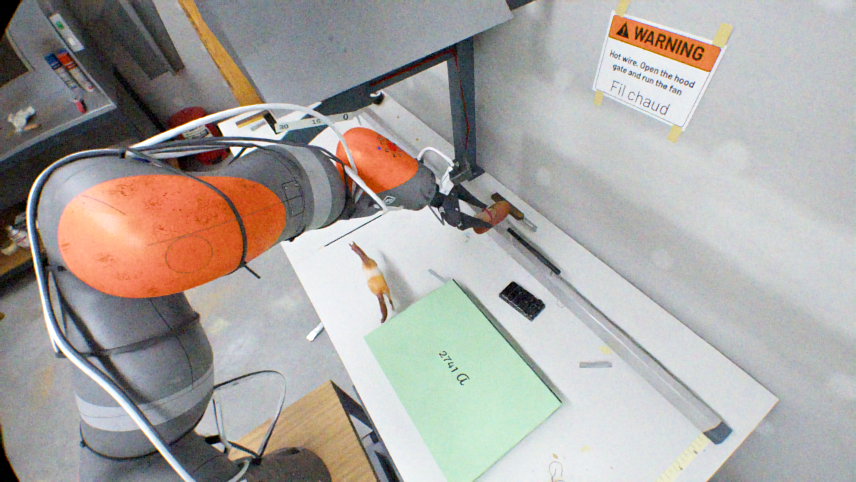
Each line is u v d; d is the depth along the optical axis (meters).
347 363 0.951
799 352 0.720
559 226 1.181
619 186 0.886
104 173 0.324
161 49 2.632
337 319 1.036
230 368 1.916
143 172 0.338
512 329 0.960
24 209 2.569
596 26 0.724
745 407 0.792
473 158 1.325
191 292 2.258
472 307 0.958
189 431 0.458
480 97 1.177
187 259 0.327
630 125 0.775
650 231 0.879
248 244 0.384
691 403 0.755
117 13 2.432
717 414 0.790
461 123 1.179
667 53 0.639
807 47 0.481
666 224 0.830
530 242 1.131
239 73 1.796
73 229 0.297
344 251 1.191
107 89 2.129
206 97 3.088
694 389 0.826
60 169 0.341
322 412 0.901
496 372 0.847
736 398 0.805
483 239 1.159
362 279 1.113
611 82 0.758
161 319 0.408
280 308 2.114
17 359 2.084
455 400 0.818
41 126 2.049
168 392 0.393
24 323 2.247
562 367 0.886
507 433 0.767
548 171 1.082
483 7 0.689
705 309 0.865
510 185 1.302
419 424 0.796
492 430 0.773
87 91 2.247
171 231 0.314
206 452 0.515
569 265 1.064
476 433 0.773
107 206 0.299
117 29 2.474
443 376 0.854
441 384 0.843
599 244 1.062
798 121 0.535
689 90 0.640
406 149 1.396
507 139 1.171
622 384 0.848
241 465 0.545
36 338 2.166
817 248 0.600
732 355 0.869
